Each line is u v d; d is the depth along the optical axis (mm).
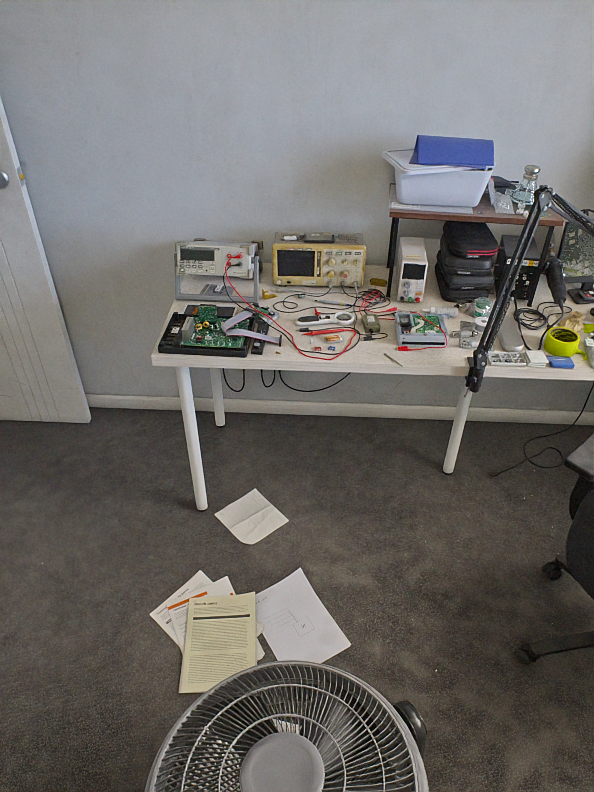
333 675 1374
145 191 2022
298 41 1719
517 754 1556
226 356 1676
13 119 1895
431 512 2184
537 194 1333
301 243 1919
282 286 1995
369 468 2356
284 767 1137
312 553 2042
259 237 2107
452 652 1770
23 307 2190
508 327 1765
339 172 1950
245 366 1686
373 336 1763
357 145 1893
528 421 2567
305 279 1964
